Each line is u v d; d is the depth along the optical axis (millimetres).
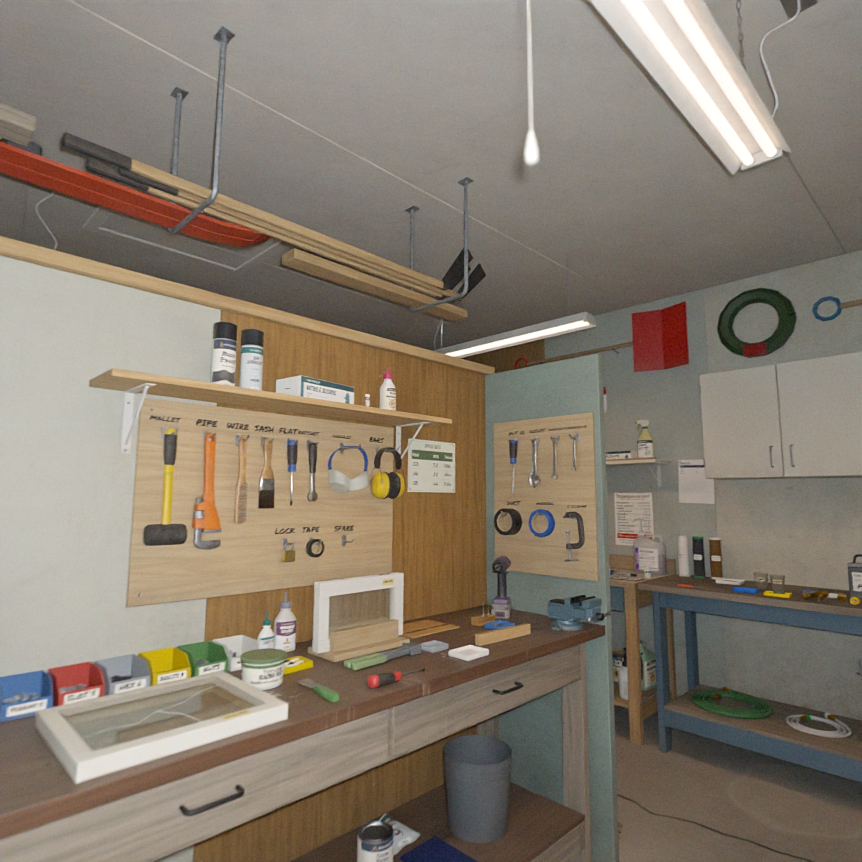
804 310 3260
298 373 1944
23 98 1956
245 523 1749
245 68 1812
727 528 3447
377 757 1371
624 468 3954
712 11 1590
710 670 3445
